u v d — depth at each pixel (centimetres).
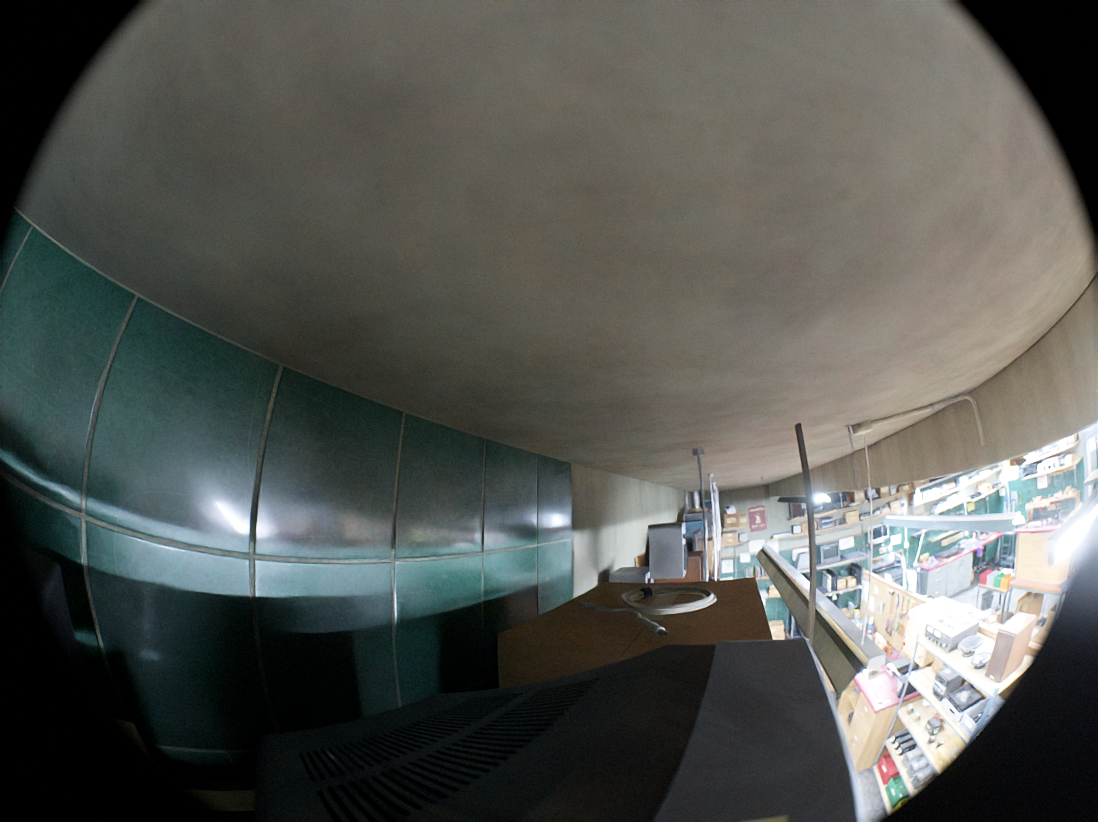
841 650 46.0
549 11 6.5
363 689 26.3
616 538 119.8
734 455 100.0
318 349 28.9
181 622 12.2
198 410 21.6
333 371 34.0
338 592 30.3
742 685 13.0
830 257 16.6
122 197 6.9
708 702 12.1
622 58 8.2
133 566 10.1
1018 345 20.7
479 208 15.3
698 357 31.3
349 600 31.1
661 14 6.2
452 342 28.5
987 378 38.1
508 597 58.0
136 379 15.3
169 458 17.6
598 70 8.7
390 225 15.8
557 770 8.1
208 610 15.7
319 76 7.3
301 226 14.7
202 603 15.4
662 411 48.5
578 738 11.1
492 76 8.9
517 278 20.7
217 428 23.2
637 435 63.7
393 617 35.7
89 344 10.1
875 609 196.7
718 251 17.7
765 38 6.0
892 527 356.9
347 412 38.9
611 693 16.5
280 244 15.6
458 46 7.6
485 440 64.1
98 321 11.0
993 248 9.2
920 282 16.4
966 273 13.2
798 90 7.6
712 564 194.9
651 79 8.9
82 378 9.2
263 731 11.8
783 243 16.3
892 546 342.9
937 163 7.1
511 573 61.0
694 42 7.0
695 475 162.7
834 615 64.1
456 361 32.1
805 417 56.7
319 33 5.6
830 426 67.9
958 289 15.4
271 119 8.3
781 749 5.7
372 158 11.8
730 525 501.0
